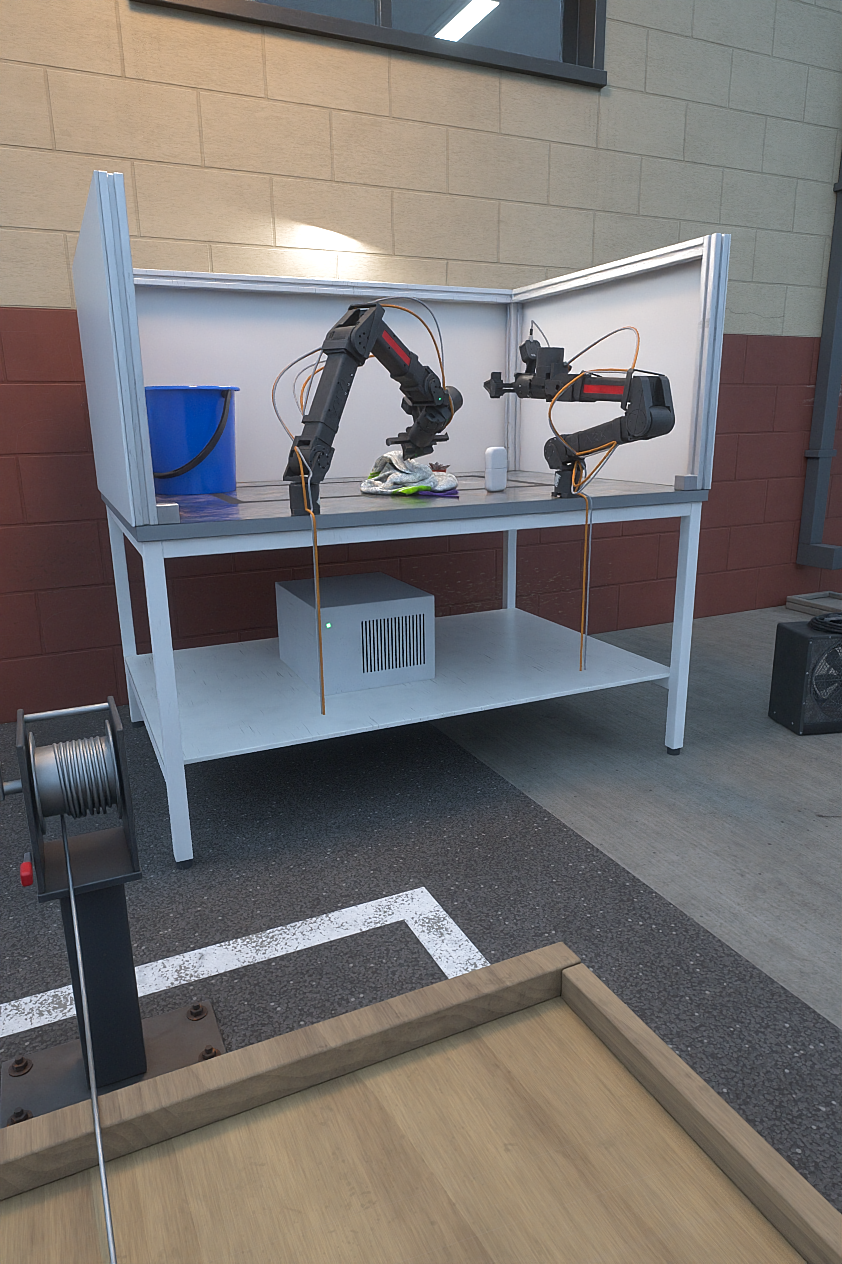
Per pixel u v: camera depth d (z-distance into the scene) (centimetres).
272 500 190.1
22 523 240.4
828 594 387.8
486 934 145.5
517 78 272.7
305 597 208.8
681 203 311.6
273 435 246.7
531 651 238.1
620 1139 74.1
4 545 239.7
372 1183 70.2
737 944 141.7
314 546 158.0
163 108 230.9
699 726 240.3
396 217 266.3
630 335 220.9
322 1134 75.1
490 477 200.9
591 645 243.3
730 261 327.8
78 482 244.2
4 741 237.0
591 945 142.0
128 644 239.0
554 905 153.8
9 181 219.6
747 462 357.1
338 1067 81.1
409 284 249.3
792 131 325.8
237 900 156.9
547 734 236.0
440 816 188.6
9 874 167.2
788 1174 66.3
